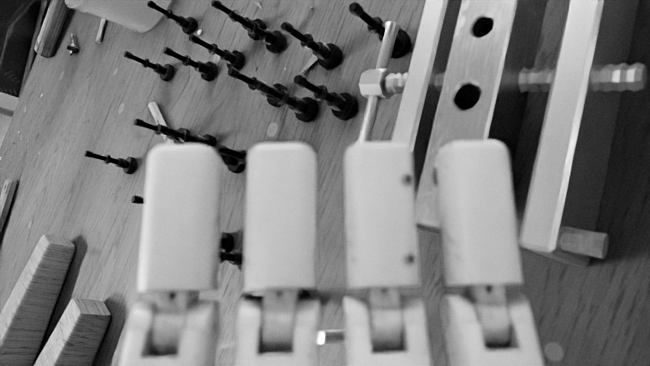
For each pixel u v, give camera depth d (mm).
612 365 169
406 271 87
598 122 167
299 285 86
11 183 657
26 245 583
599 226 182
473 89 171
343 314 250
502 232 89
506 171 92
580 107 150
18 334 462
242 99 358
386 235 88
